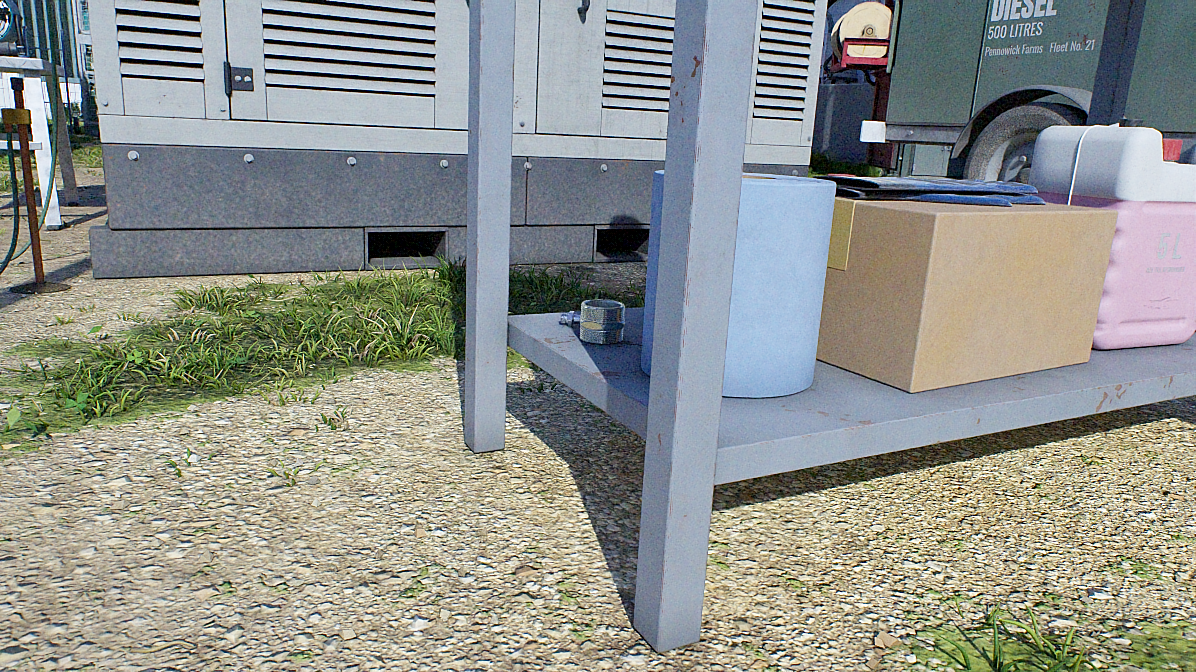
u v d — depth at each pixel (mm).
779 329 719
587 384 793
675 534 605
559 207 2317
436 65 2068
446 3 2043
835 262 833
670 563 609
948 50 3640
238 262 1972
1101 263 883
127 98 1782
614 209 2400
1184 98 2819
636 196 2424
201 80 1866
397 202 2104
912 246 753
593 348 871
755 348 718
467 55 2097
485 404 975
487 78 884
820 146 9497
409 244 2503
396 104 2045
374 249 2376
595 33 2243
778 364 728
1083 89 3123
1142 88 2937
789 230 698
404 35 2010
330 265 2074
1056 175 991
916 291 753
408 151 2086
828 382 793
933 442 725
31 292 1683
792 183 702
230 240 1953
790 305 717
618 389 740
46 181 2489
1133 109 2968
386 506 839
